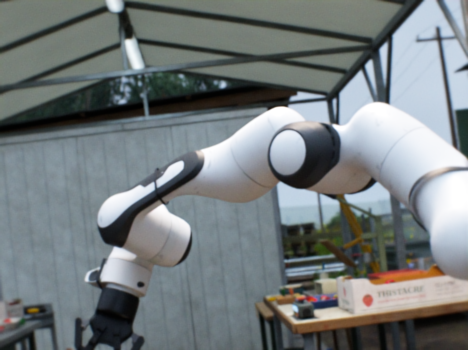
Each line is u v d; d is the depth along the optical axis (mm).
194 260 8100
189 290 8080
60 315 8026
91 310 8039
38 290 8036
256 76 6737
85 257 8071
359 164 1357
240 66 6417
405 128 1309
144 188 1575
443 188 1222
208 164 1521
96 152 8140
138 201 1570
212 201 8142
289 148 1353
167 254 1640
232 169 1502
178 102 8218
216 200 8144
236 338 8063
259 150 1473
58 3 4655
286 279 8112
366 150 1332
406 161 1280
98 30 5467
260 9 4828
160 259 1646
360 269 12632
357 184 1438
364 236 4787
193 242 8111
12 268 8042
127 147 8152
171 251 1639
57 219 8087
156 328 8047
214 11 4980
